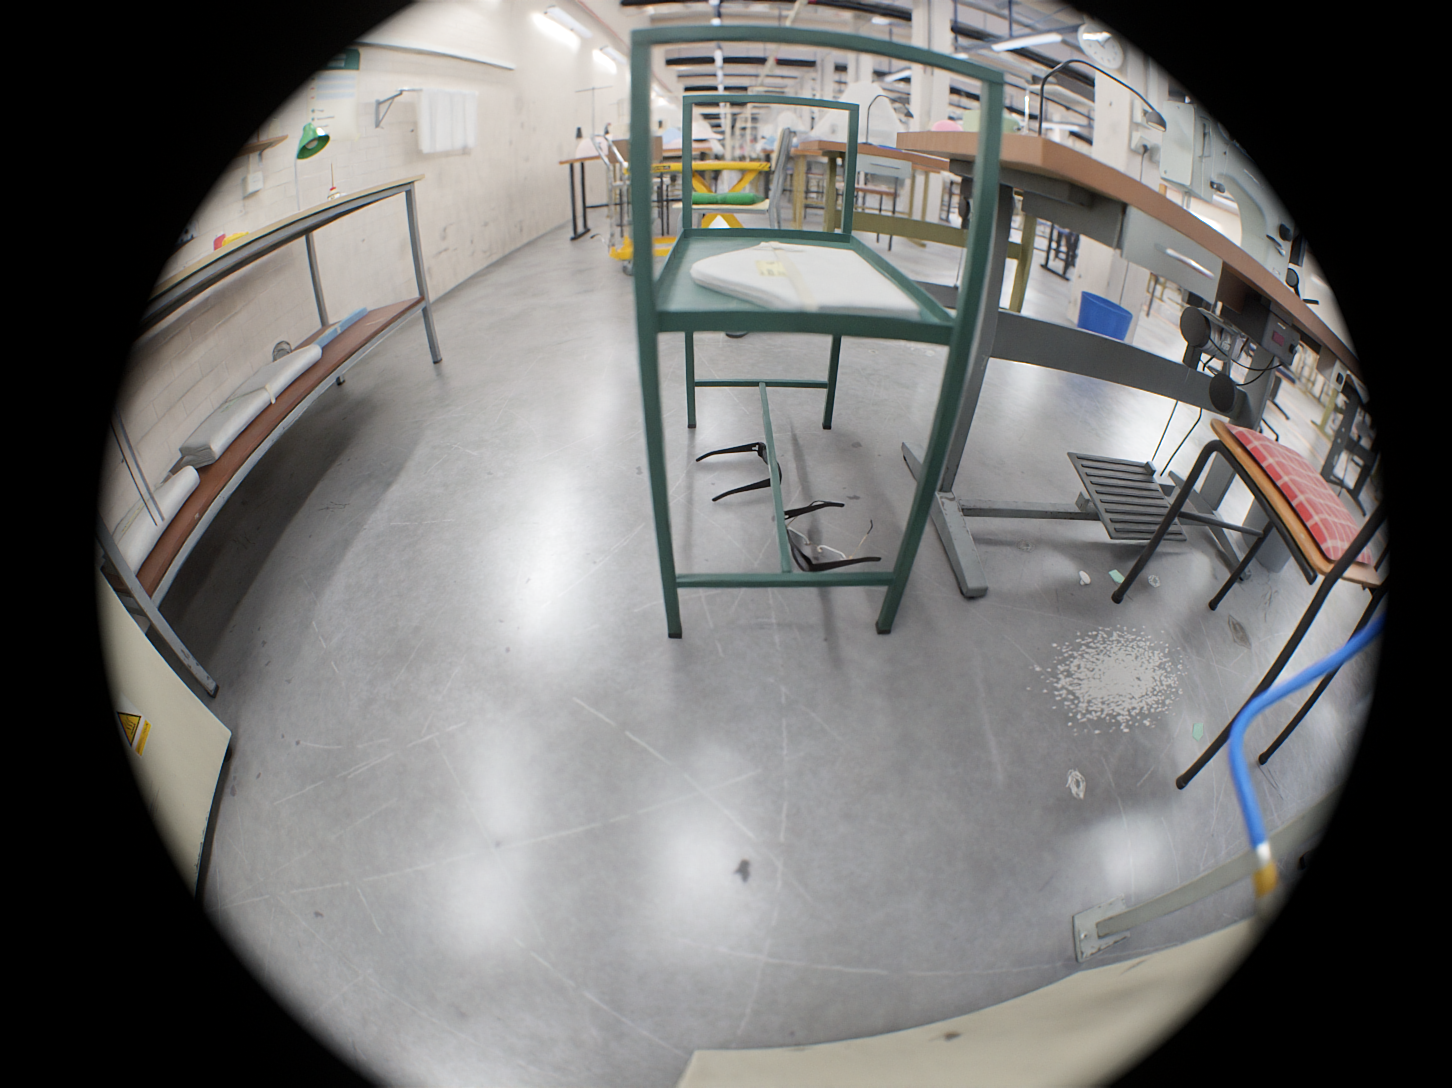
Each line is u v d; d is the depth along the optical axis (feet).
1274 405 7.862
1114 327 5.595
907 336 1.683
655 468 1.982
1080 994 0.849
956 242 6.385
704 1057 1.044
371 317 4.530
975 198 1.268
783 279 1.984
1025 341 2.742
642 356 1.661
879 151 4.668
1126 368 2.784
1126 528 3.009
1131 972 0.797
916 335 1.679
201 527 2.008
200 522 1.995
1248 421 2.768
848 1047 1.073
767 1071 0.845
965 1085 0.462
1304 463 1.526
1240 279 1.569
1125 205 1.290
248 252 1.866
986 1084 0.431
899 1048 0.926
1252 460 1.599
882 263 2.488
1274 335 1.548
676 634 2.681
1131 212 1.204
